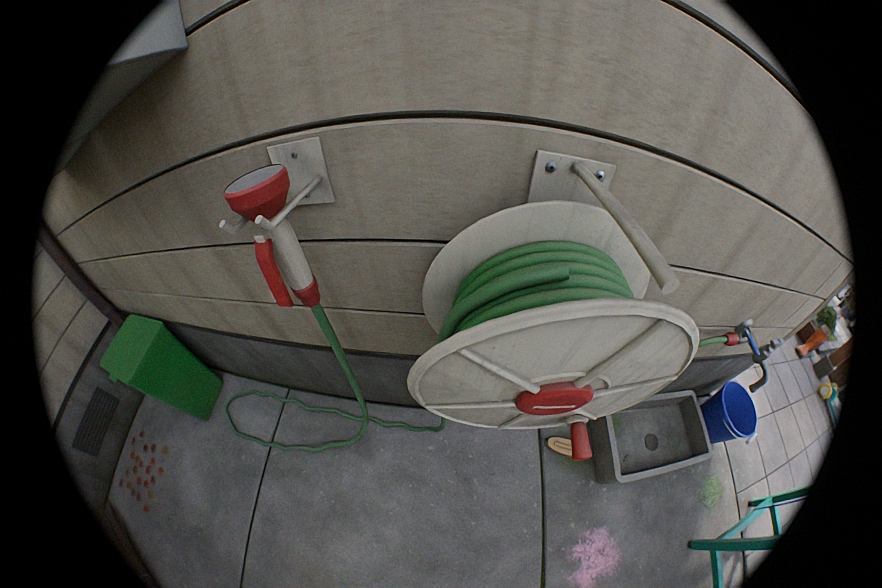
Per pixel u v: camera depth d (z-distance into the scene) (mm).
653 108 155
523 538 550
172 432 663
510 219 237
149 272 397
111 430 503
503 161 227
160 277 409
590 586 411
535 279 203
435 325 385
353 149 225
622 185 224
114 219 265
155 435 631
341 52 150
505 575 476
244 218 191
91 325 479
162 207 262
